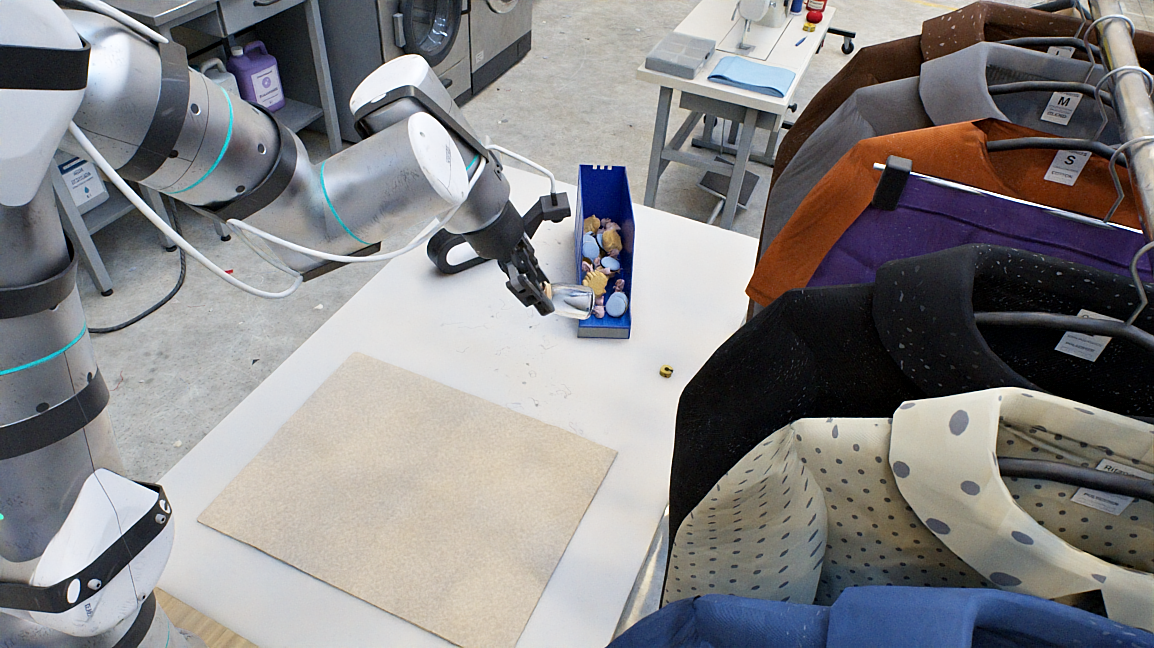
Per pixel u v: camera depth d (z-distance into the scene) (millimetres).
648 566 2050
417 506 1100
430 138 742
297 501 1092
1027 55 874
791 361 645
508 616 987
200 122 590
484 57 3961
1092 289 561
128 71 533
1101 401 605
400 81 777
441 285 1477
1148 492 421
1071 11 1000
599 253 1524
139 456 2205
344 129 3512
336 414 1217
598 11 5069
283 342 2586
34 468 523
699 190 3484
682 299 1494
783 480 529
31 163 440
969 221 676
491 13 3882
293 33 3283
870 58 1045
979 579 504
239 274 2834
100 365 2455
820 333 622
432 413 1231
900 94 912
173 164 590
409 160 726
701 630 421
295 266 799
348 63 3262
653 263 1574
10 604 564
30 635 655
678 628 426
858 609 368
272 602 984
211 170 616
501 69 4186
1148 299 549
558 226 1650
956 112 876
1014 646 372
